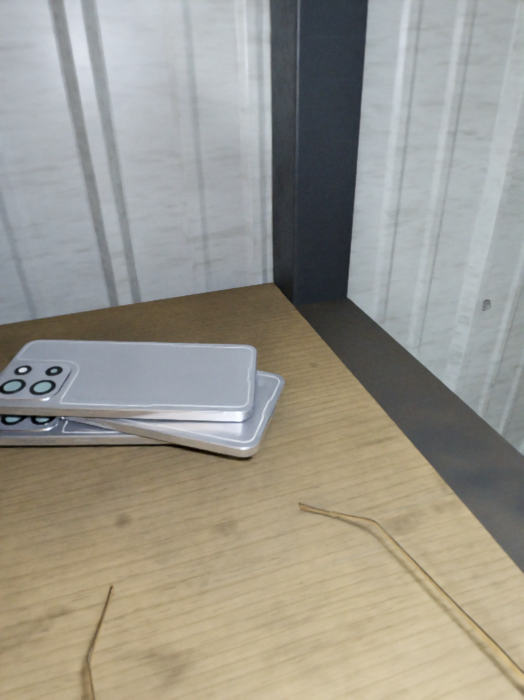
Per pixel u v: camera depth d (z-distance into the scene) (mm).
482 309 678
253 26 408
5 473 278
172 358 322
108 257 456
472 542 234
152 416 278
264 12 408
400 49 460
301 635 198
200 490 266
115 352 327
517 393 806
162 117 425
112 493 265
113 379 300
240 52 417
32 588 216
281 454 290
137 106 414
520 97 510
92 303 491
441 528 242
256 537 240
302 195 412
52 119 398
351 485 268
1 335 419
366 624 201
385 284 597
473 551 230
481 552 229
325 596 212
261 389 307
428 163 535
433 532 240
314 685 181
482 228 597
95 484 271
